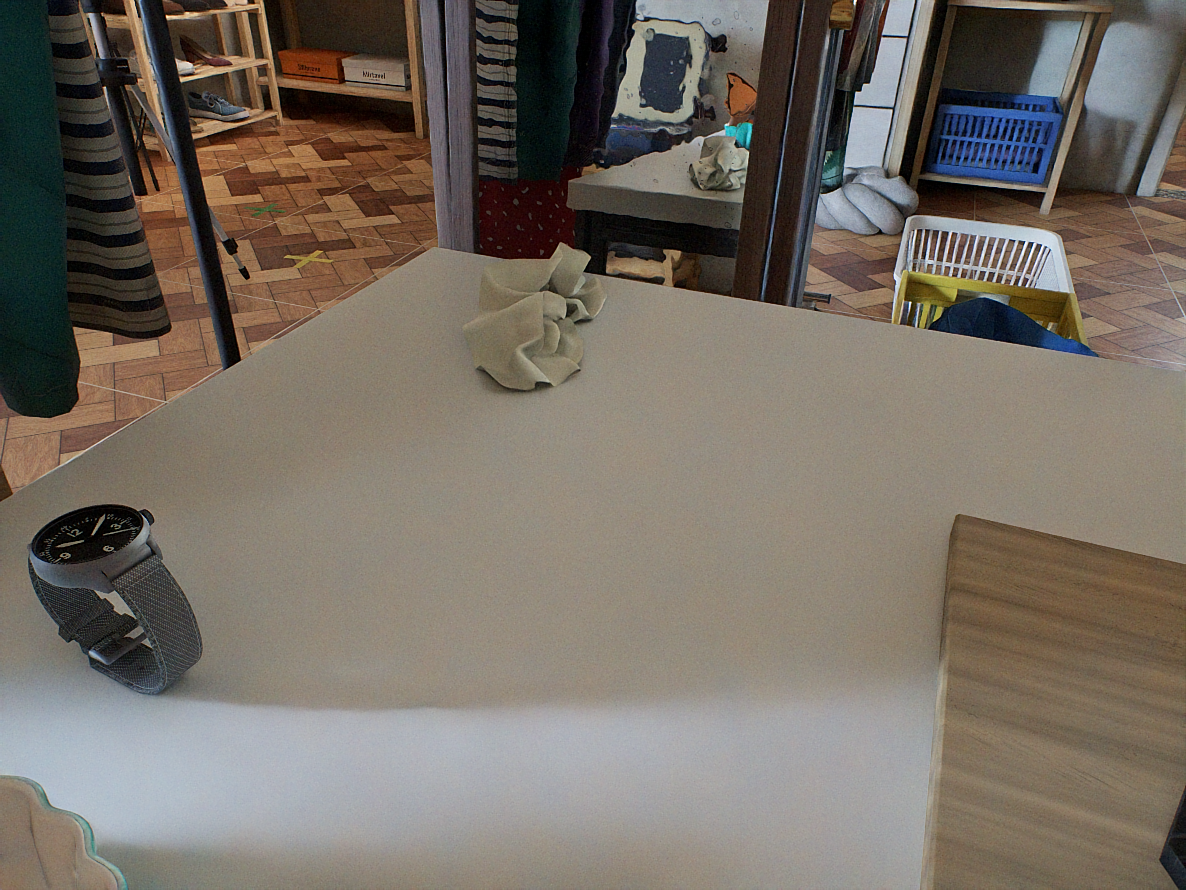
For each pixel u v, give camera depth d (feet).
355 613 1.392
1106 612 1.360
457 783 1.134
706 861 1.053
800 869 1.048
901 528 1.621
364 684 1.270
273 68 13.834
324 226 10.211
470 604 1.417
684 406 1.986
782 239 3.036
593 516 1.626
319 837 1.066
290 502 1.637
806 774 1.161
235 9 12.888
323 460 1.759
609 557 1.527
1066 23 11.516
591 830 1.083
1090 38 11.510
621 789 1.133
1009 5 10.368
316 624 1.370
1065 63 11.729
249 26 14.042
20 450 6.078
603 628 1.379
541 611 1.407
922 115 12.591
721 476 1.750
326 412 1.919
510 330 2.083
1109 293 9.095
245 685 1.263
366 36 14.831
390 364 2.120
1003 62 11.953
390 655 1.319
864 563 1.533
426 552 1.525
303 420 1.888
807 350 2.250
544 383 2.061
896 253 9.972
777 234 3.033
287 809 1.097
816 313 2.453
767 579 1.489
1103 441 1.906
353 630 1.361
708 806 1.116
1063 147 10.913
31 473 5.850
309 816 1.089
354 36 14.903
